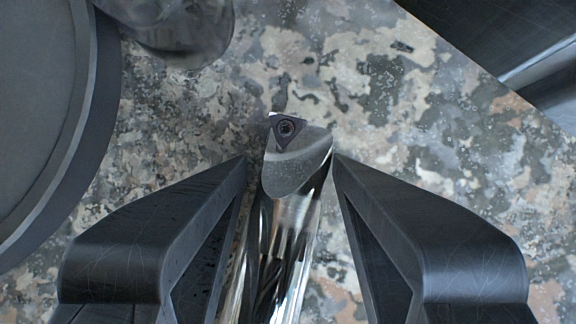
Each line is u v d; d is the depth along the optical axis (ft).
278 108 0.512
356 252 0.385
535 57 0.576
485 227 0.257
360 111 0.507
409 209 0.292
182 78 0.521
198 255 0.375
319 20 0.523
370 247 0.378
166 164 0.509
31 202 0.442
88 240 0.245
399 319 0.329
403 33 0.517
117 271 0.232
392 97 0.508
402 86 0.509
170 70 0.523
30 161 0.462
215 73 0.520
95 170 0.499
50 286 0.497
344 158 0.442
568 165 0.491
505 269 0.229
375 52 0.515
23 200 0.455
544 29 0.519
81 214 0.506
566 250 0.480
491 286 0.229
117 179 0.509
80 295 0.233
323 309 0.482
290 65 0.517
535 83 0.682
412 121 0.504
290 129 0.470
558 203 0.486
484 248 0.235
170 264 0.245
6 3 0.485
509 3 0.524
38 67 0.474
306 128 0.468
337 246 0.490
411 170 0.497
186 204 0.308
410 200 0.310
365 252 0.374
